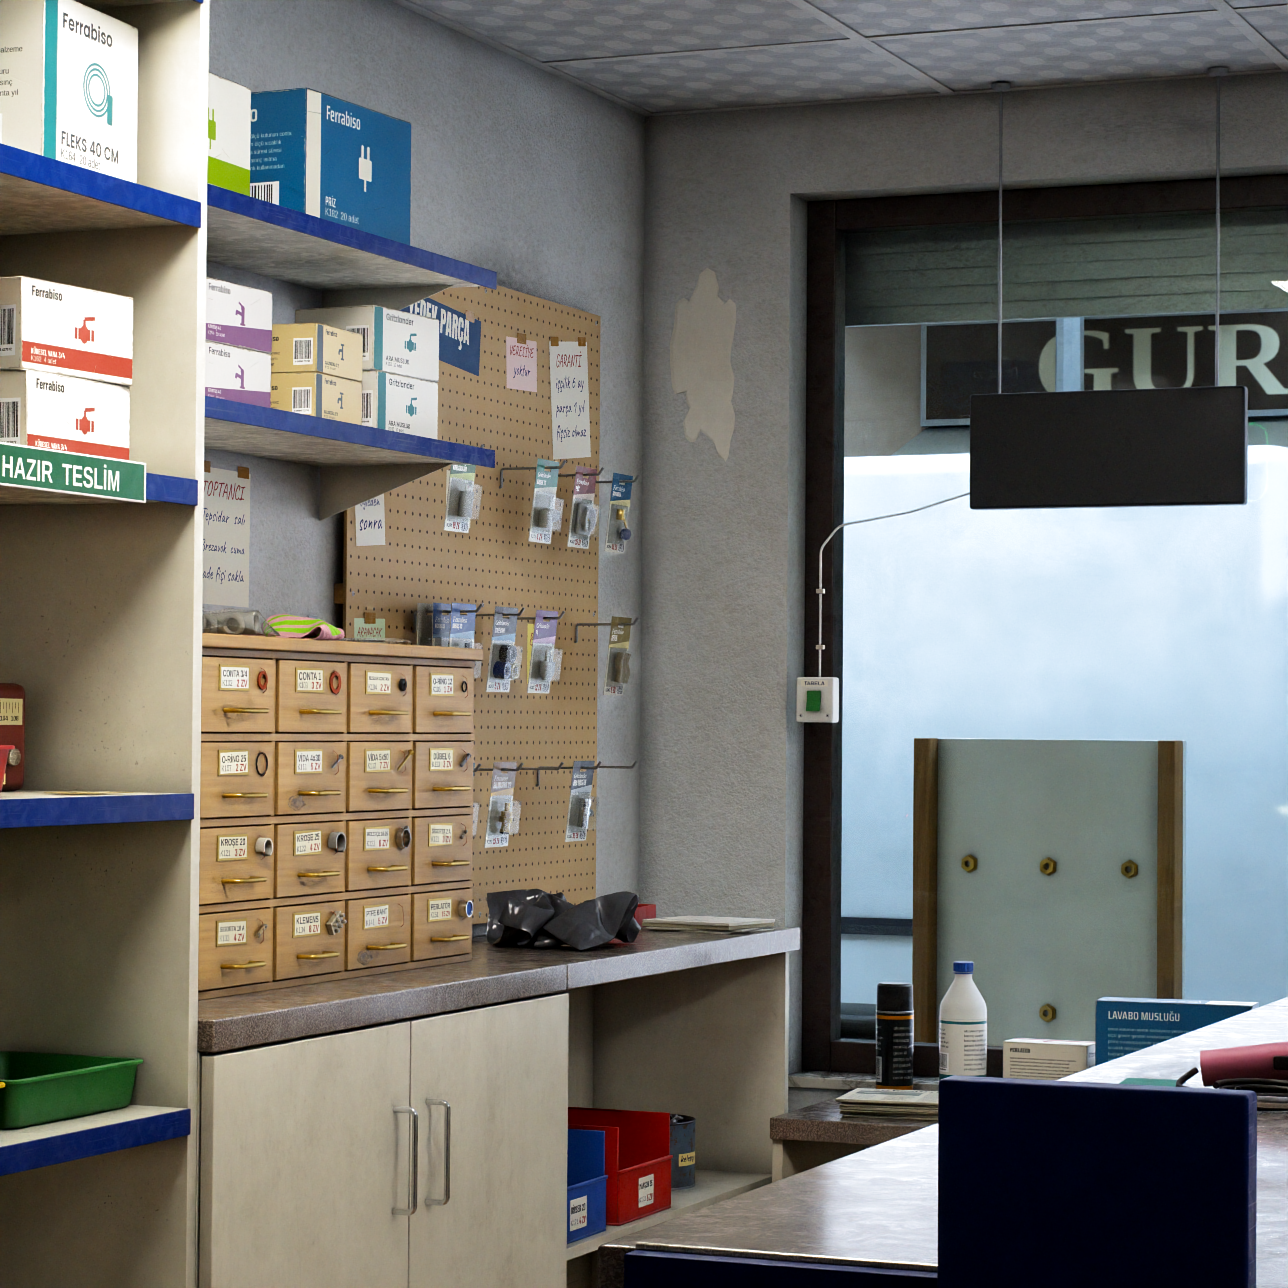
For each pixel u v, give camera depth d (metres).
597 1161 4.934
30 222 3.764
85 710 3.807
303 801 4.257
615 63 5.527
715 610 5.913
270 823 4.182
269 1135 3.874
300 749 4.247
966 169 5.752
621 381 5.886
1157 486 5.528
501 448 5.364
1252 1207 1.822
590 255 5.758
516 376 5.416
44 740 3.828
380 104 5.017
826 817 5.916
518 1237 4.520
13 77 3.568
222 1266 3.772
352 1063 4.069
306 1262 3.958
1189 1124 1.824
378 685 4.450
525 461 5.451
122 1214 3.770
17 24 3.568
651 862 5.948
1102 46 5.356
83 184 3.534
